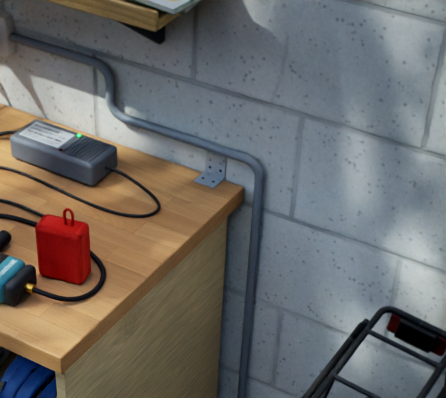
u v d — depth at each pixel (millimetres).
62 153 1859
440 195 1658
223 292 2050
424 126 1605
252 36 1682
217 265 1948
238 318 2068
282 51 1668
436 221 1690
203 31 1729
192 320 1949
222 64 1745
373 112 1640
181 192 1851
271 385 2126
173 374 1972
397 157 1662
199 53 1758
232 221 1931
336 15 1580
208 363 2097
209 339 2053
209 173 1887
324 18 1594
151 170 1902
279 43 1662
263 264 1950
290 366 2064
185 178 1882
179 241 1749
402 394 1943
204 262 1894
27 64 1991
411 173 1665
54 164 1877
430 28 1510
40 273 1681
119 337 1728
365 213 1757
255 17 1659
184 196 1842
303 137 1739
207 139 1854
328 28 1600
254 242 1906
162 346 1883
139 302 1740
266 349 2074
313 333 1979
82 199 1831
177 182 1873
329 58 1628
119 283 1672
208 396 2167
